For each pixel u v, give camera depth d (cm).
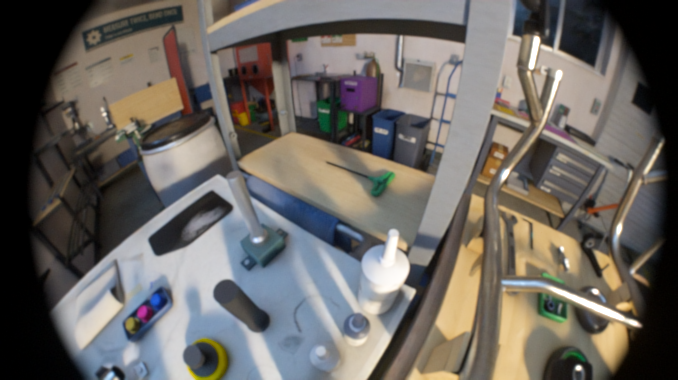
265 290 29.2
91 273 23.9
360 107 194.8
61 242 58.6
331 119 227.2
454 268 30.2
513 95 150.2
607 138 96.5
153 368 15.7
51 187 62.1
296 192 45.2
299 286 30.2
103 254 113.8
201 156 83.8
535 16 15.9
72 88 104.1
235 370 19.1
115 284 23.3
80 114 131.5
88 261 86.6
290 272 32.1
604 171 110.1
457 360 12.9
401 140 188.4
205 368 17.0
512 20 117.0
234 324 24.3
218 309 25.8
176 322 22.6
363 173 50.7
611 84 73.1
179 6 189.5
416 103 218.4
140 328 19.6
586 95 98.6
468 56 14.4
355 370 20.6
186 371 17.2
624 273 16.4
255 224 29.9
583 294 12.4
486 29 12.0
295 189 45.8
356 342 21.2
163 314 22.6
